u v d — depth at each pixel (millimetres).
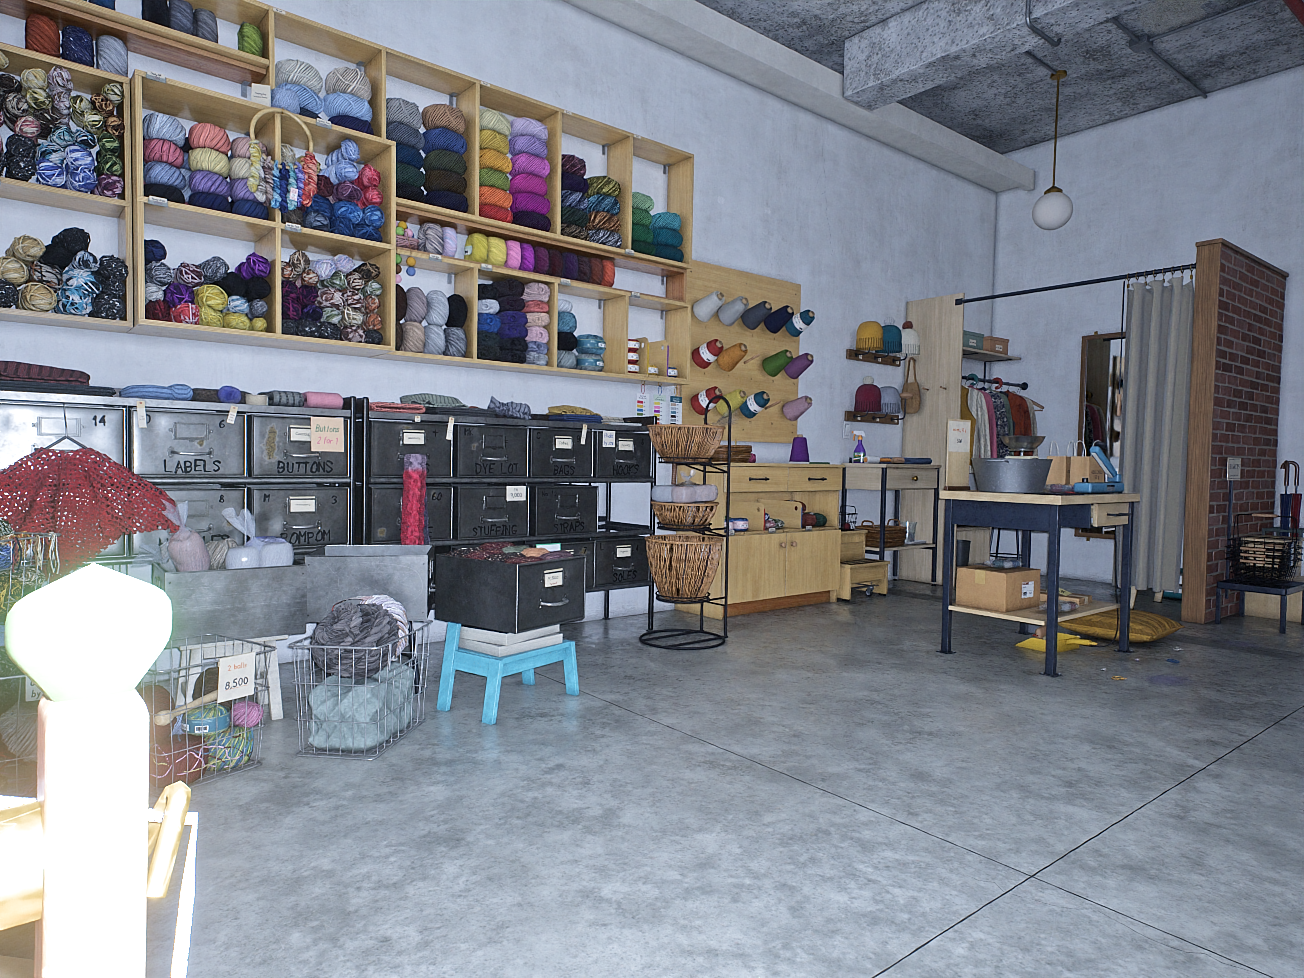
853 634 4089
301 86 3138
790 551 4710
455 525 3370
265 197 2936
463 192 3599
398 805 1999
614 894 1608
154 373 3020
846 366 5612
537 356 3867
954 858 1787
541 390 4068
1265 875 1758
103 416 2583
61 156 2633
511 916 1527
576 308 4183
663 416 4350
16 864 168
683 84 4585
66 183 2722
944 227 6312
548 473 3642
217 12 3073
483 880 1653
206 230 3055
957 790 2157
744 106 4895
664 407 4353
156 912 1532
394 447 3191
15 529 2382
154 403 2677
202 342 3114
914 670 3400
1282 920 1586
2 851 167
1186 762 2413
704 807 2015
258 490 2875
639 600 4519
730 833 1879
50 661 169
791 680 3201
